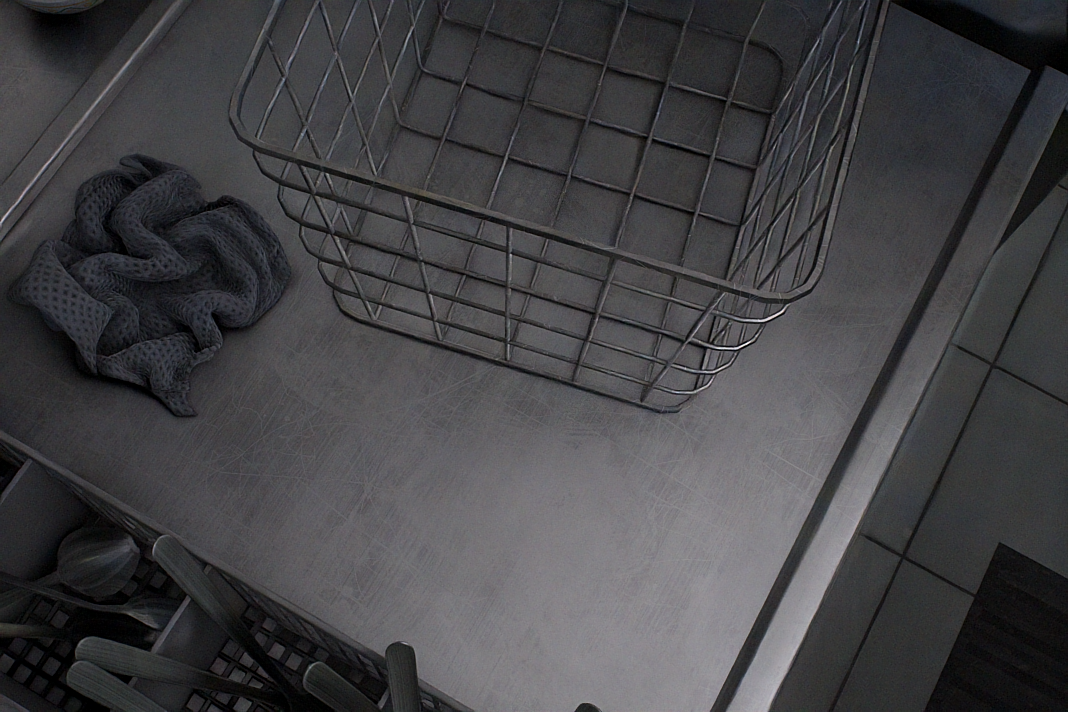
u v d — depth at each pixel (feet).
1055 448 5.612
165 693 2.228
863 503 2.554
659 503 2.575
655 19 2.959
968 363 5.728
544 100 2.874
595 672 2.458
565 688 2.445
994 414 5.652
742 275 2.568
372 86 2.866
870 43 2.036
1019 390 5.695
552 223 2.750
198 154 2.789
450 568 2.512
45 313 2.477
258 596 2.177
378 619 2.473
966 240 2.760
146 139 2.796
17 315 2.647
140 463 2.554
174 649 2.142
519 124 2.831
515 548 2.531
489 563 2.519
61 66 2.847
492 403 2.630
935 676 5.257
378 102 2.853
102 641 1.981
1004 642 5.304
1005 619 5.316
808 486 2.601
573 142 2.842
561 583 2.512
